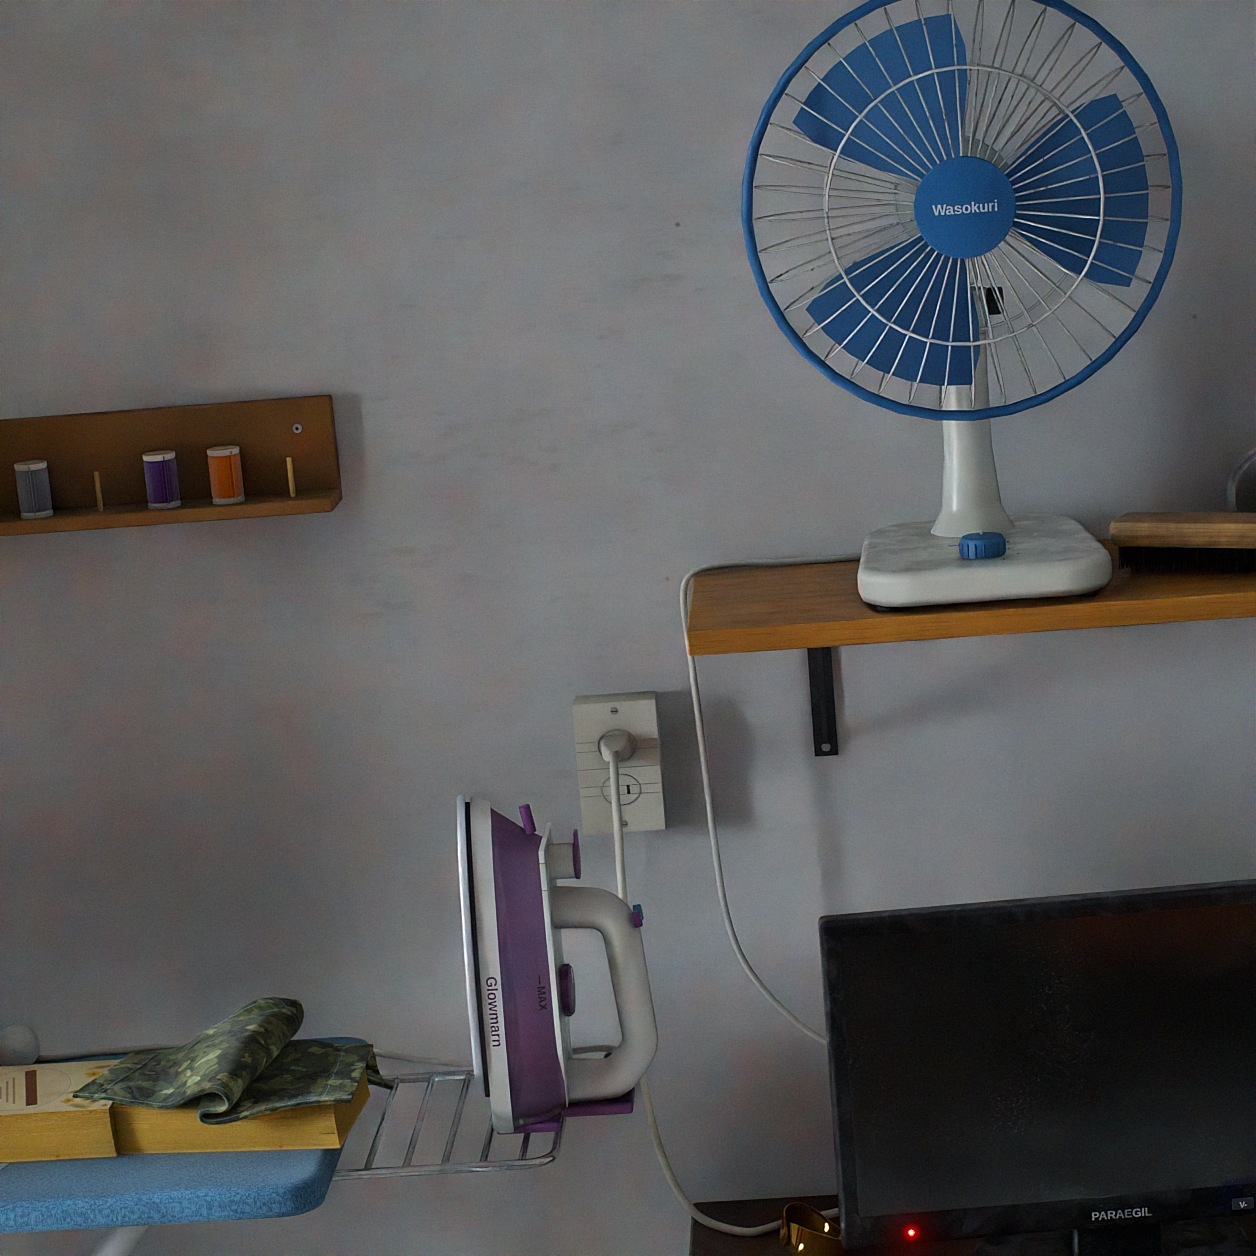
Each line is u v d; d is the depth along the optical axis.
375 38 2.382
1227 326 2.400
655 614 2.475
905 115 2.201
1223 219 2.381
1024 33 2.357
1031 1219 2.314
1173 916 2.263
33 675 2.513
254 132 2.403
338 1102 2.226
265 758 2.519
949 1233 2.315
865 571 2.237
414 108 2.393
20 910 2.559
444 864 2.532
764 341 2.421
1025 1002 2.275
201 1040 2.323
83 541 2.485
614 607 2.475
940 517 2.352
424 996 2.559
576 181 2.399
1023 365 2.267
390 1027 2.567
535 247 2.413
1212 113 2.364
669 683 2.488
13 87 2.404
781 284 2.410
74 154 2.414
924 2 2.355
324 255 2.422
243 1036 2.300
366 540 2.473
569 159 2.396
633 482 2.451
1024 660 2.469
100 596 2.495
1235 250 2.386
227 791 2.527
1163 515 2.297
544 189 2.402
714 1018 2.551
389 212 2.412
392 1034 2.568
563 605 2.477
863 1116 2.292
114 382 2.454
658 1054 2.560
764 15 2.363
